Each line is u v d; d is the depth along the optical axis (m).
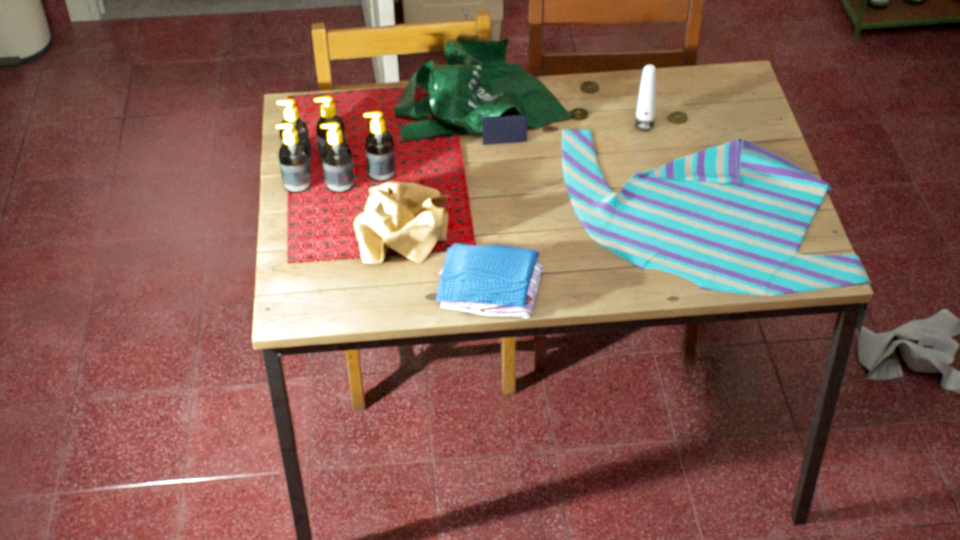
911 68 4.404
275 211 2.760
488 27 3.097
